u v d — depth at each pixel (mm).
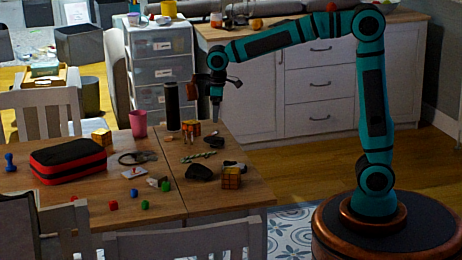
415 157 4240
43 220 1810
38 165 2325
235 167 2276
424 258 2397
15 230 1437
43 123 2860
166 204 2166
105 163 2423
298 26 2350
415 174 4012
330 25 2335
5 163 2521
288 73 4268
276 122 4372
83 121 4358
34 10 7922
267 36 2377
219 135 2707
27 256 1339
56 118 4501
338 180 3969
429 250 2426
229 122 4295
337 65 4334
